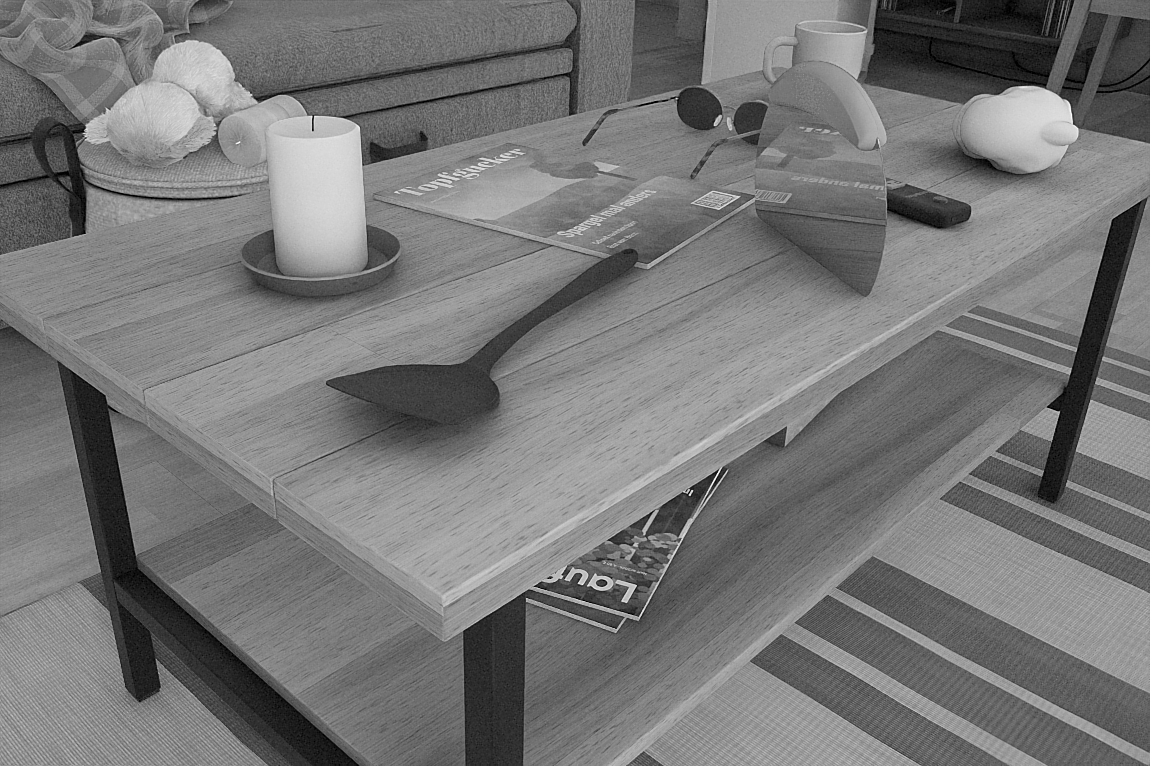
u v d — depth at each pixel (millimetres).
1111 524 1361
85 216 1396
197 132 1321
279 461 597
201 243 877
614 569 966
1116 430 1571
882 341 768
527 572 543
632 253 848
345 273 809
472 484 583
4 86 1535
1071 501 1404
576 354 723
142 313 757
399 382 651
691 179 1066
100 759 981
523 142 1162
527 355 719
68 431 1491
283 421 634
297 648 878
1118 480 1452
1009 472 1461
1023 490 1423
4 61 1549
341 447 613
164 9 1770
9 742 994
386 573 529
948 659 1135
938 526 1345
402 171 1060
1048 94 1071
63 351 736
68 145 1365
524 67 2240
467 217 935
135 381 671
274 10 1918
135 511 1333
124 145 1319
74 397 888
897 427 1224
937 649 1148
